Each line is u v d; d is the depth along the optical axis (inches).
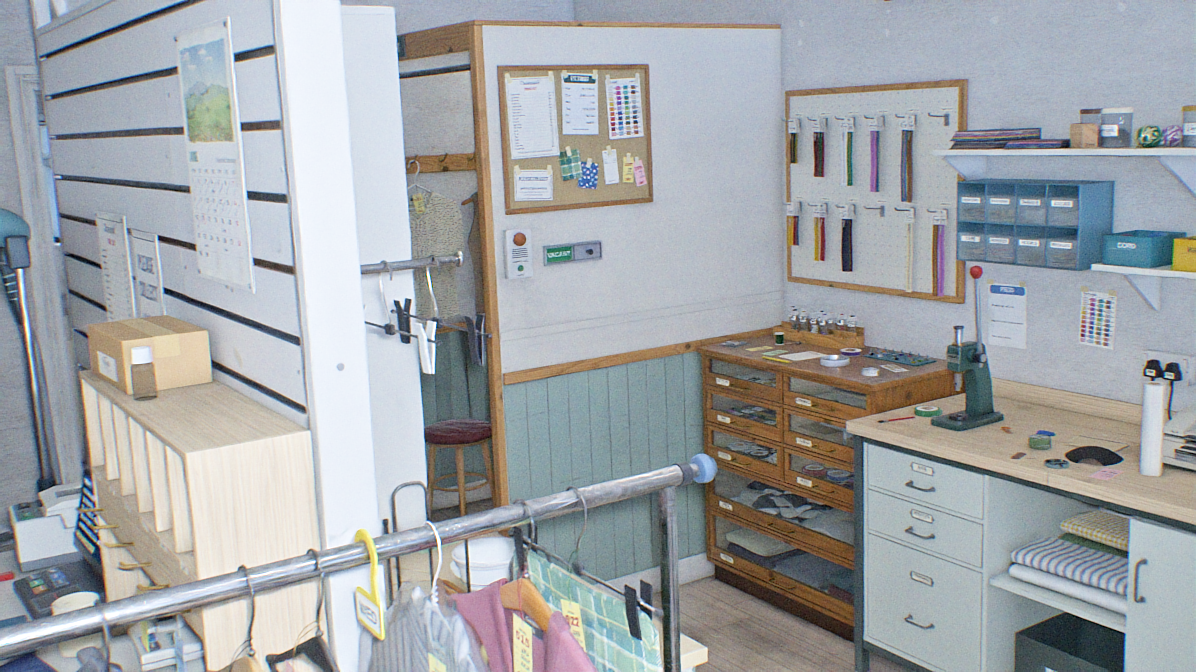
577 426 170.18
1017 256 144.93
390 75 103.06
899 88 163.18
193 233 80.52
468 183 220.93
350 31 100.57
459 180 219.82
